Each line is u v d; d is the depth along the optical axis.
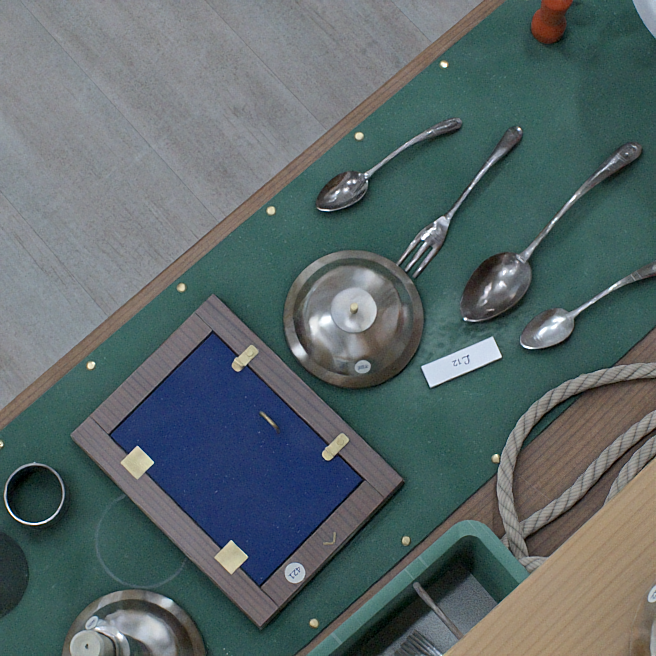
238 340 1.255
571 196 1.300
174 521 1.223
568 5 1.265
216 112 2.219
